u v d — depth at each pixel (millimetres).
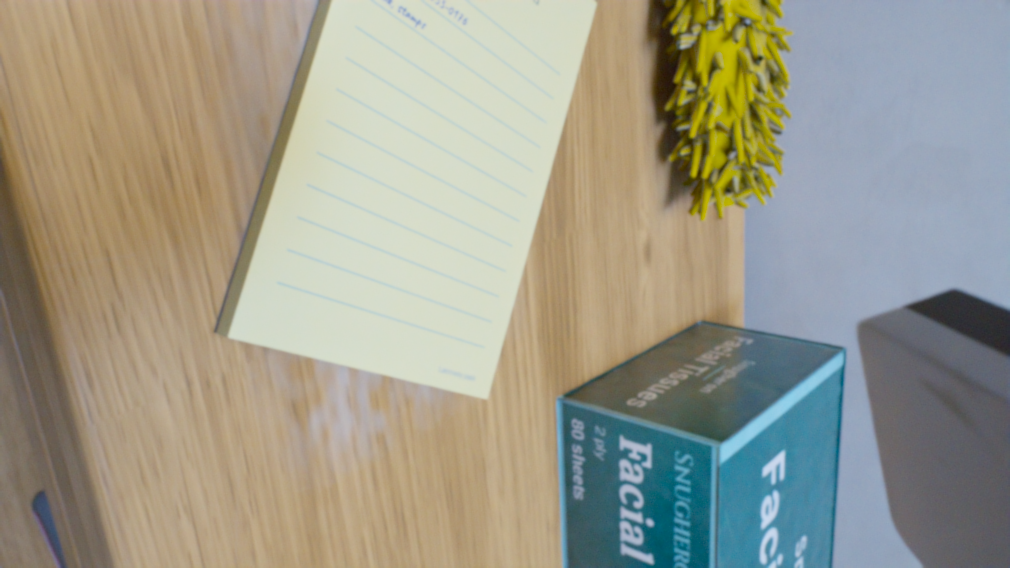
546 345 322
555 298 322
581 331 338
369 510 264
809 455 353
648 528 315
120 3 185
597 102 324
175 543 215
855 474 457
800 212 435
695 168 341
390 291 248
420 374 262
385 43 233
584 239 330
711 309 421
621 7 327
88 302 190
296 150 216
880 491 450
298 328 225
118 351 196
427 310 260
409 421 272
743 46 332
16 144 174
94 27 182
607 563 334
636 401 325
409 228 250
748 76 328
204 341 213
